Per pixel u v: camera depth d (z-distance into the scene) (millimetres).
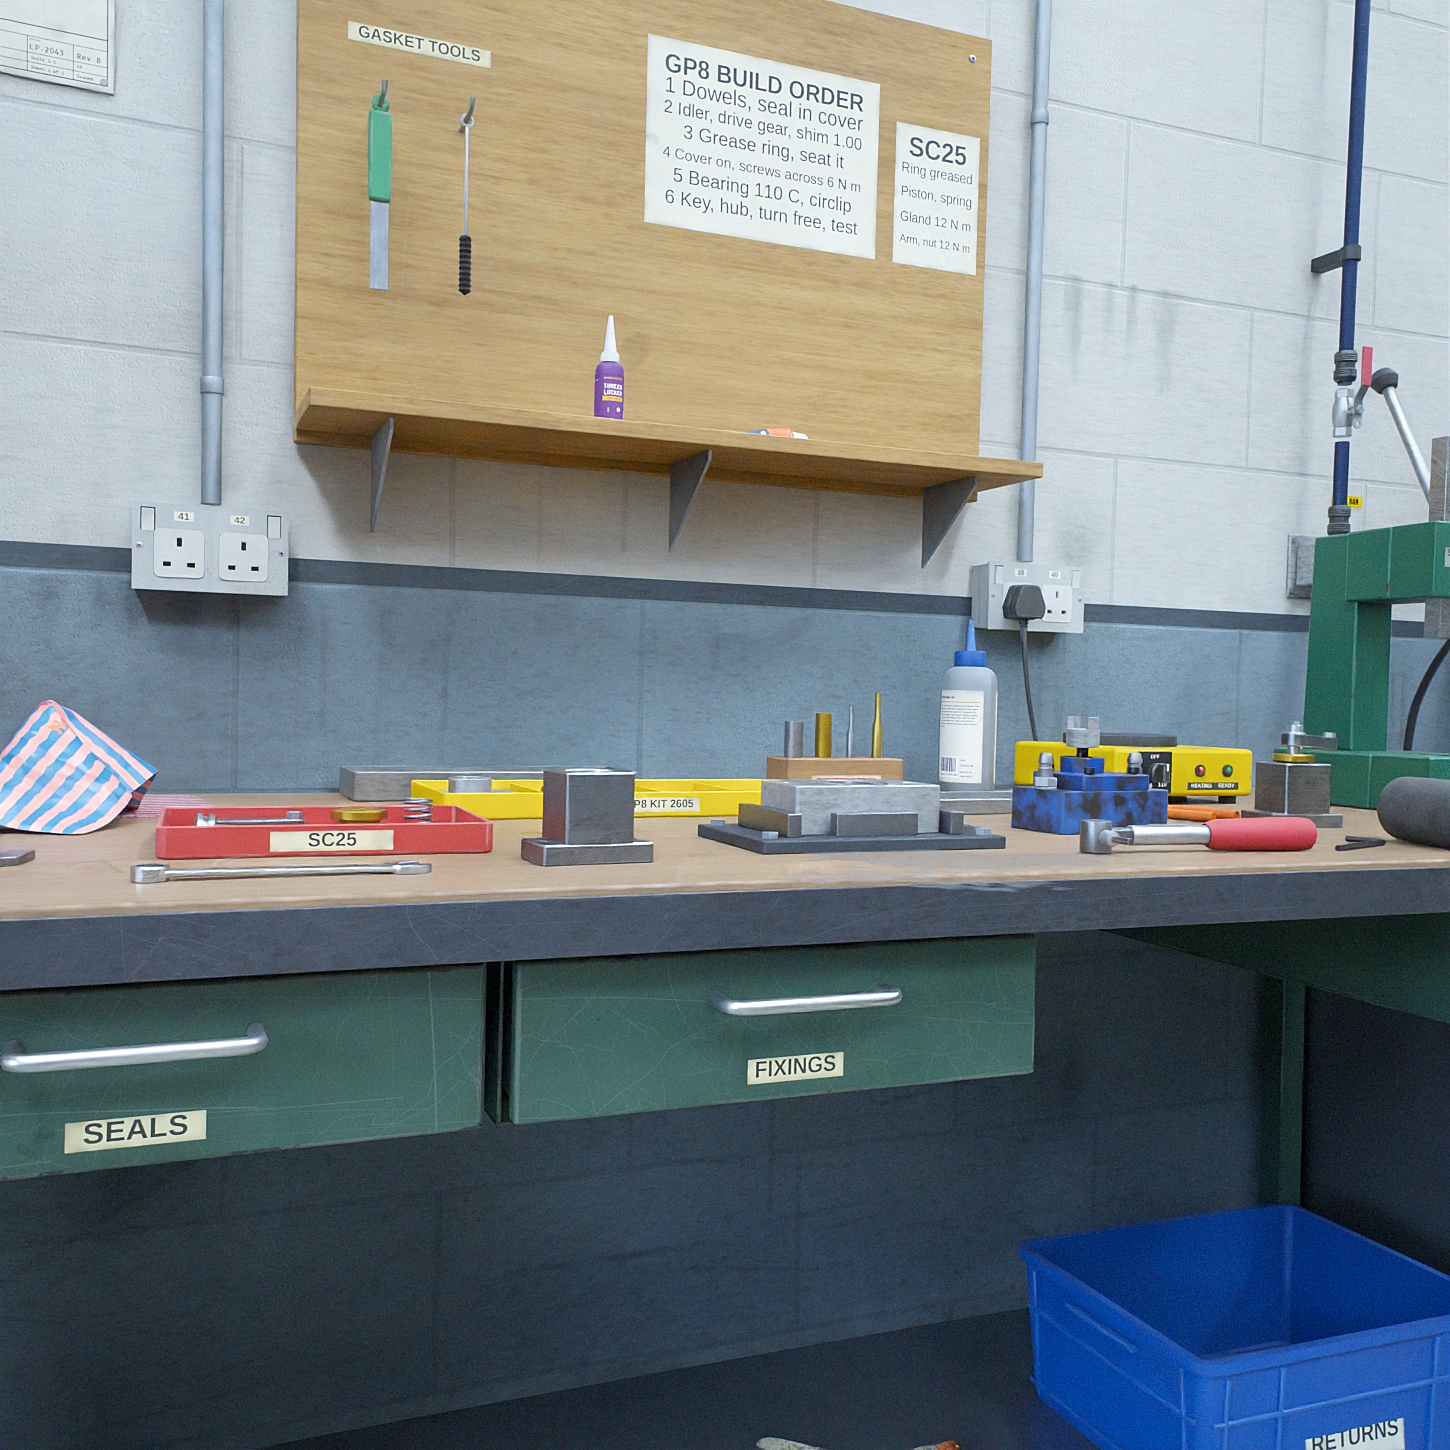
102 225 1398
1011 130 1805
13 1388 1401
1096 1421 1493
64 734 1103
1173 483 1924
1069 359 1851
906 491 1736
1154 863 1017
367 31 1468
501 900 806
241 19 1442
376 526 1509
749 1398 1576
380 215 1453
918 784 1106
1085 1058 1896
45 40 1371
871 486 1716
